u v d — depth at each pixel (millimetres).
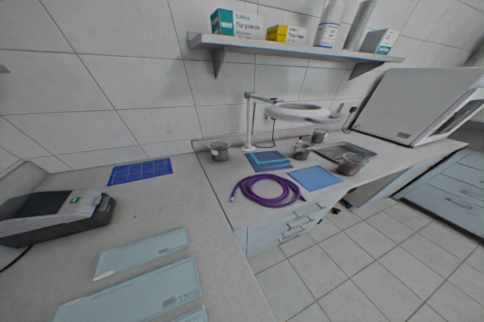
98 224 410
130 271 337
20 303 286
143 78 537
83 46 435
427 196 1392
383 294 929
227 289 314
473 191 1145
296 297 904
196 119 722
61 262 348
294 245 1179
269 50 501
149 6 430
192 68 572
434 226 1368
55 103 496
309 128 1081
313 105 456
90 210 391
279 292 923
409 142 963
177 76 572
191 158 779
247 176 658
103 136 619
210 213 481
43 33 394
